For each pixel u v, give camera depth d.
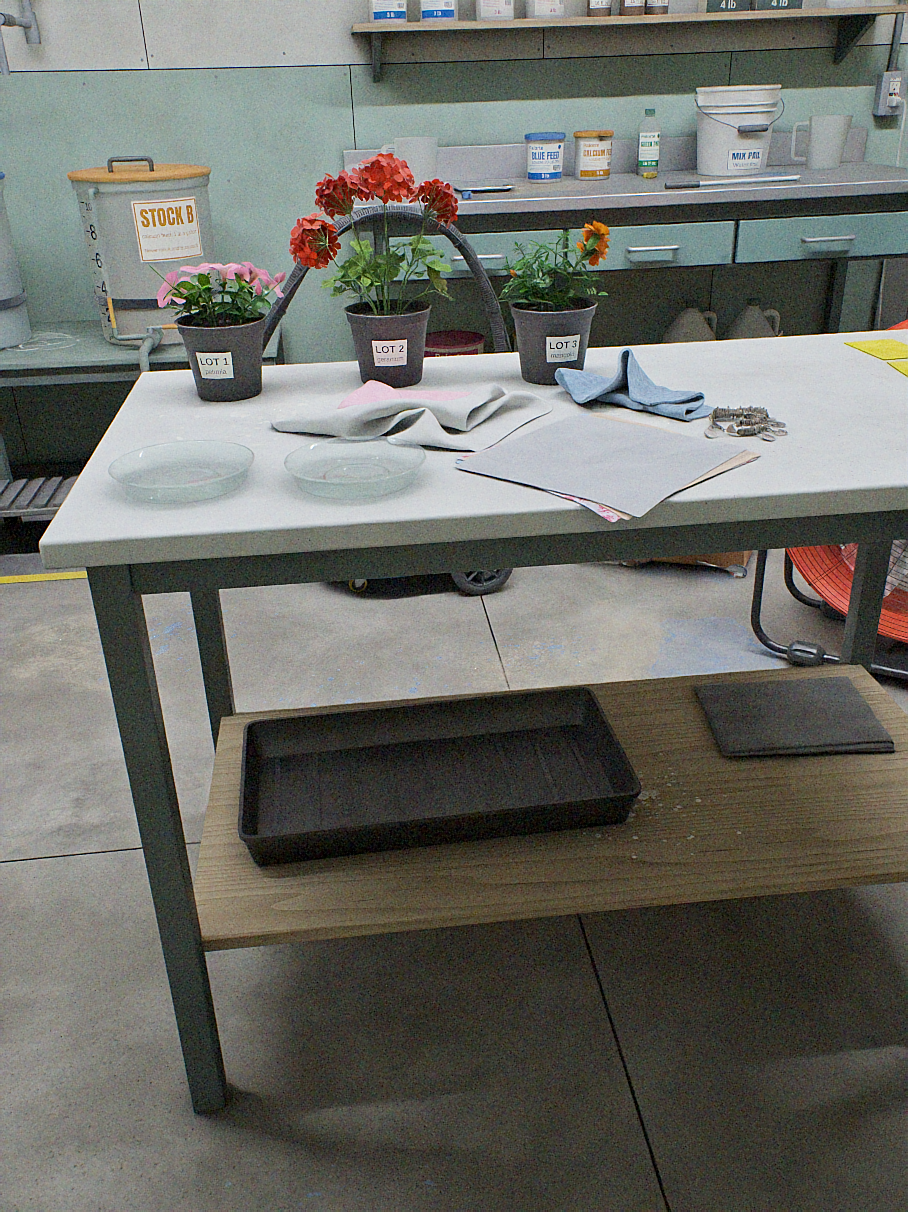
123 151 3.347
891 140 3.592
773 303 3.792
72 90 3.259
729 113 3.212
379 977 1.576
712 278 3.730
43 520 3.262
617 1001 1.524
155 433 1.279
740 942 1.619
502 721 1.674
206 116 3.329
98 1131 1.364
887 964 1.575
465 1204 1.261
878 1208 1.247
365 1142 1.337
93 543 0.991
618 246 3.046
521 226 2.999
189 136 3.348
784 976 1.558
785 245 3.099
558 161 3.270
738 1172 1.289
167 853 1.195
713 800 1.513
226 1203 1.272
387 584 2.790
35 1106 1.400
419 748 1.644
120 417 1.343
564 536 1.083
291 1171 1.305
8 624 2.644
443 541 1.031
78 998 1.559
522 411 1.315
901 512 1.115
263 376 1.510
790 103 3.504
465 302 3.668
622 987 1.546
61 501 2.928
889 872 1.372
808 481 1.070
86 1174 1.312
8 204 3.379
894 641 2.365
